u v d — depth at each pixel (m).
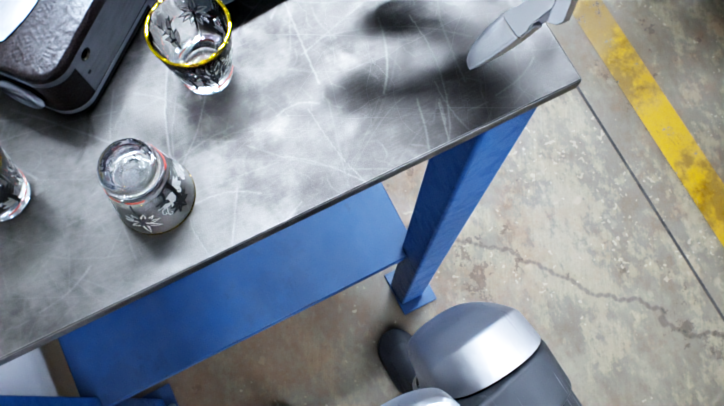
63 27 0.384
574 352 1.235
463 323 0.585
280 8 0.451
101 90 0.428
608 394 1.217
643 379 1.224
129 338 0.918
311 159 0.424
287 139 0.427
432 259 0.891
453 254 1.278
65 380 0.962
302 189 0.419
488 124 0.432
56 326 0.396
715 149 1.339
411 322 1.245
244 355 1.226
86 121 0.428
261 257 0.949
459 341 0.554
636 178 1.321
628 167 1.326
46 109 0.430
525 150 1.333
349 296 1.255
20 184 0.394
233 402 1.205
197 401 1.204
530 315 1.251
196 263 0.406
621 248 1.285
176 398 1.205
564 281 1.268
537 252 1.281
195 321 0.925
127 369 0.907
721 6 1.420
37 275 0.403
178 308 0.929
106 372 0.906
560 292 1.262
